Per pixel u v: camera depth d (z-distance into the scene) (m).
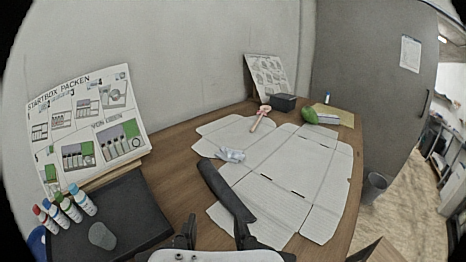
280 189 0.288
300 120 0.624
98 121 0.270
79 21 0.148
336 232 0.182
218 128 0.538
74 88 0.210
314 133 0.511
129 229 0.170
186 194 0.273
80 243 0.089
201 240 0.187
